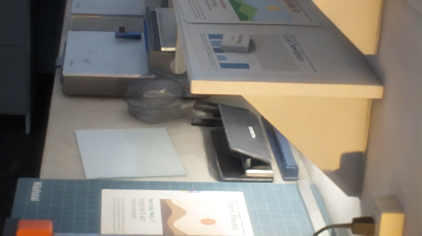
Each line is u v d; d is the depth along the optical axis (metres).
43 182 2.358
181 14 2.237
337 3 1.903
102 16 3.476
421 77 1.665
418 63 1.682
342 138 1.993
